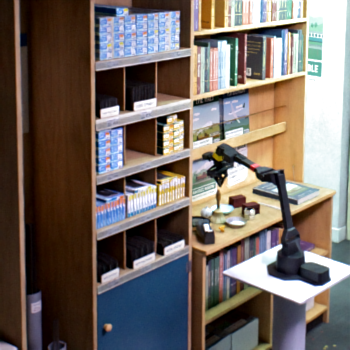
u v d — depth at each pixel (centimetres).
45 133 307.3
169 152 328.2
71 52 292.9
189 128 335.4
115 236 317.5
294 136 439.9
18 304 273.7
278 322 340.1
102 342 306.2
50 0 297.3
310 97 557.8
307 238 441.6
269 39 405.3
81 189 297.5
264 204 401.2
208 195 406.5
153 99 315.9
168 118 325.5
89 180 294.1
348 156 556.2
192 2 328.2
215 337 371.1
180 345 344.9
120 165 306.0
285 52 416.3
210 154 368.9
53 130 304.1
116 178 302.6
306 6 426.3
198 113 386.3
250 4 387.3
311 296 319.0
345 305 461.0
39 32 303.2
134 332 320.3
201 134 388.8
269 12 401.1
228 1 373.1
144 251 323.4
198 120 386.5
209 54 366.3
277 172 339.1
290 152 442.7
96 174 297.6
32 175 314.5
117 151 304.0
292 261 335.7
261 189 416.9
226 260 369.2
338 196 551.9
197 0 355.9
